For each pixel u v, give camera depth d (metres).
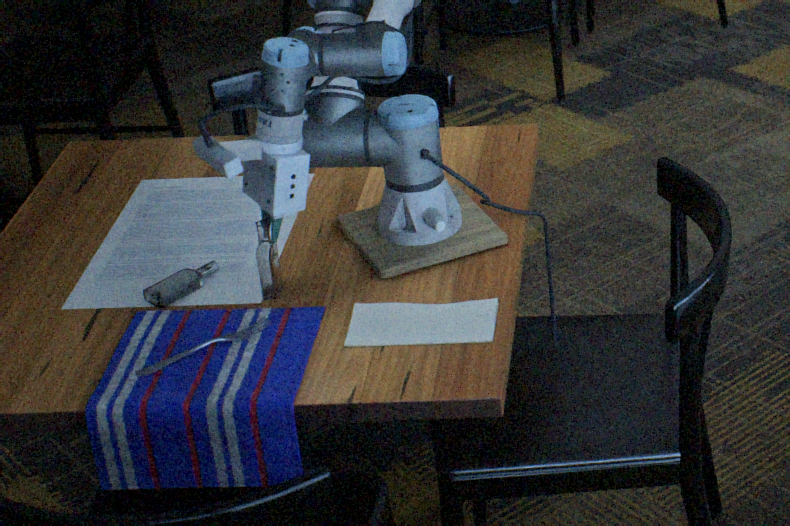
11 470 3.118
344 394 2.057
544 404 2.500
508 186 2.593
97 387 2.073
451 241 2.393
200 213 2.531
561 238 3.954
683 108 4.653
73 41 4.008
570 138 4.485
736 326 3.560
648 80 4.849
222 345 2.163
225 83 3.038
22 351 2.164
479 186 2.596
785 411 3.256
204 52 5.162
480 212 2.477
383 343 2.162
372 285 2.312
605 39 5.167
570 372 2.581
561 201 4.136
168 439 2.043
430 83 3.050
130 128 4.166
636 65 4.960
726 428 3.207
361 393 2.058
